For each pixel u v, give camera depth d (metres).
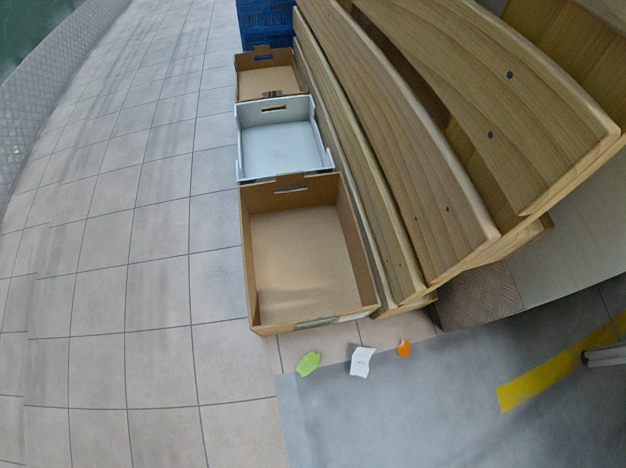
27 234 0.726
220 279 0.684
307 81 0.932
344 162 0.686
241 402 0.546
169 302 0.649
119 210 0.777
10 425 0.438
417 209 0.349
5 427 0.432
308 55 0.826
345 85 0.534
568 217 0.267
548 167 0.146
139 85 1.121
